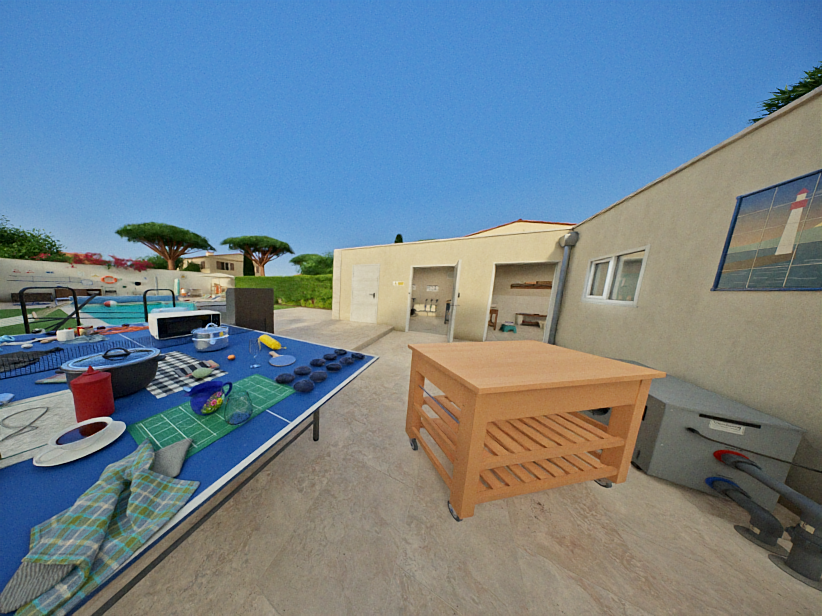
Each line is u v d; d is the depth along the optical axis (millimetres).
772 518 791
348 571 694
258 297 2559
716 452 937
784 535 830
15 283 8897
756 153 1174
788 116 1068
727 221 1270
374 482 1015
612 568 718
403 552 748
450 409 1139
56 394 765
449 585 667
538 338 4279
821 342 897
